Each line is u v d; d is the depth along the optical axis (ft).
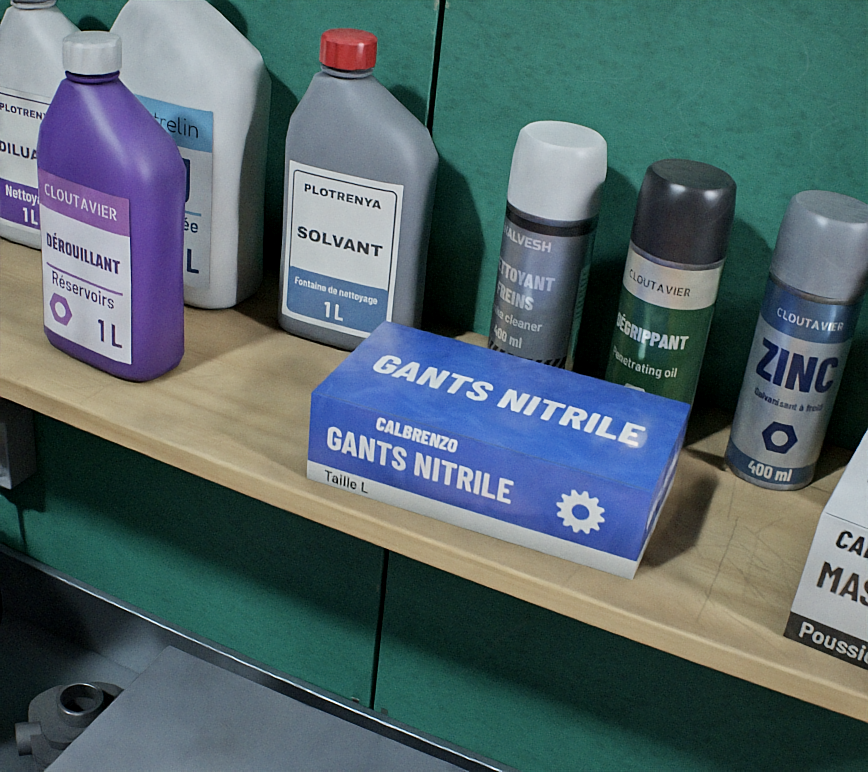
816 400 2.725
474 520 2.581
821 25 2.657
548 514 2.508
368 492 2.651
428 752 4.067
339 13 3.151
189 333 3.196
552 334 2.946
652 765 3.736
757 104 2.794
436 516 2.613
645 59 2.864
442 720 4.036
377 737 3.749
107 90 2.724
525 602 3.681
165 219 2.793
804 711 3.416
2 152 3.414
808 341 2.652
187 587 4.303
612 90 2.930
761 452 2.807
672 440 2.575
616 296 3.149
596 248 3.118
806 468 2.827
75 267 2.879
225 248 3.221
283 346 3.188
